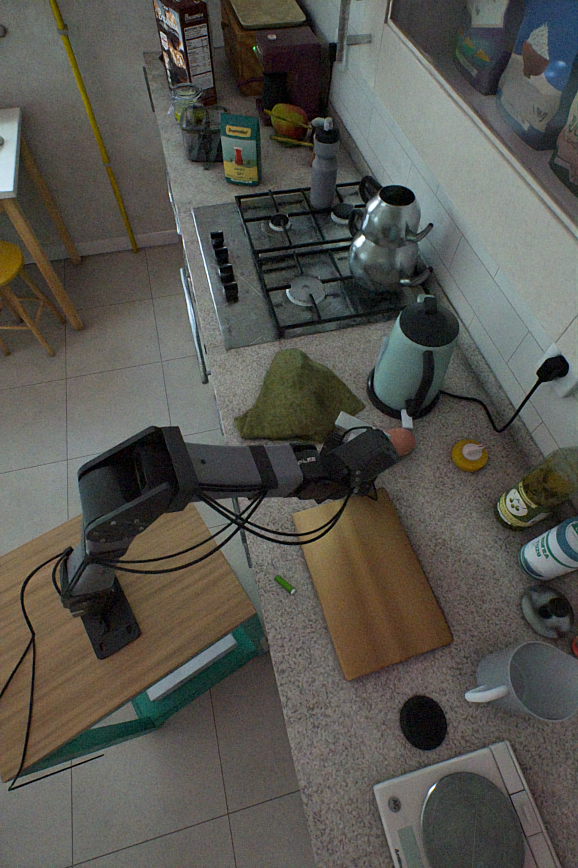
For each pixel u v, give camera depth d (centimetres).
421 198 113.9
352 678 72.4
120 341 224.8
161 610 77.1
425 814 63.1
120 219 244.8
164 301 239.4
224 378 103.5
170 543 83.0
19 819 132.3
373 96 127.3
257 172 137.3
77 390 209.3
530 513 78.6
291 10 163.6
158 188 235.8
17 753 66.7
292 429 93.1
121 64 188.4
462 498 90.0
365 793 66.1
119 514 45.3
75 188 225.5
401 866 61.0
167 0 142.5
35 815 132.8
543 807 65.8
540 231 36.6
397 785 65.4
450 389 103.5
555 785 67.2
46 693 70.6
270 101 156.0
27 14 168.8
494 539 85.9
